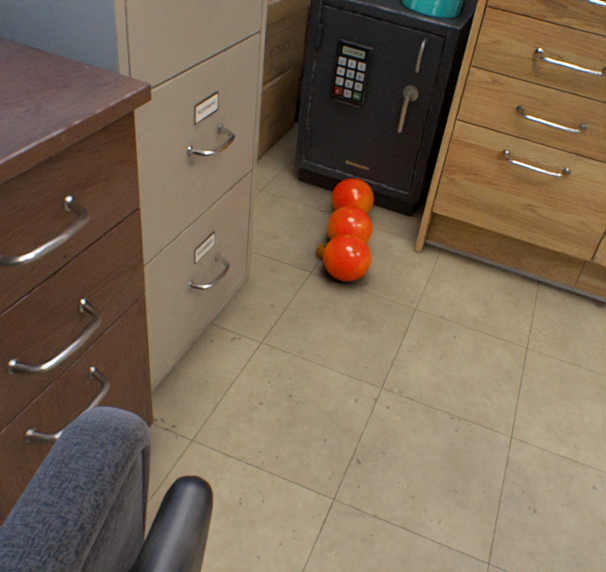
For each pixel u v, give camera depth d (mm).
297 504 1170
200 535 213
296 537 1119
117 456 205
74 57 891
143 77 936
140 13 881
